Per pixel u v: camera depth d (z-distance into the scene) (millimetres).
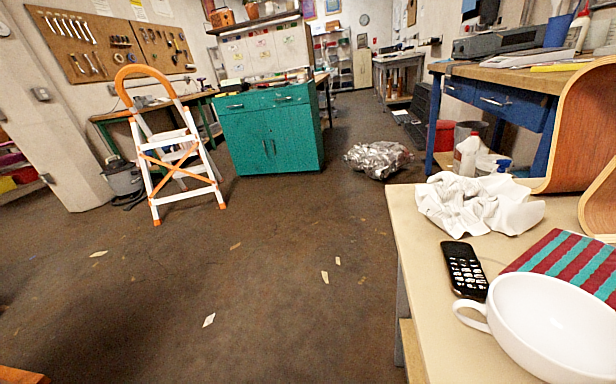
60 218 2498
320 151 2428
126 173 2519
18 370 440
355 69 7240
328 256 1385
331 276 1254
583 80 348
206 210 2127
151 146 1958
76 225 2289
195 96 3418
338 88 7598
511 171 1432
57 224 2379
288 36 2133
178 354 1020
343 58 7138
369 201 1826
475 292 290
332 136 3528
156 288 1383
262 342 1006
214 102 2193
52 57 2368
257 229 1741
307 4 6957
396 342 775
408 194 529
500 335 221
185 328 1124
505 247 358
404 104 4660
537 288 256
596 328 221
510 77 779
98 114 2760
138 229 2025
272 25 2109
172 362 994
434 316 286
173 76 3920
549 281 246
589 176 395
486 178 454
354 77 7356
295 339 995
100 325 1218
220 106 2202
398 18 5775
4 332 1279
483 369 233
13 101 2030
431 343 261
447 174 467
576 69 659
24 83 2053
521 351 203
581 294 229
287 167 2393
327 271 1288
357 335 969
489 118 1807
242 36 2206
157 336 1111
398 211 480
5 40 1954
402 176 2092
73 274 1626
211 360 975
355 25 7017
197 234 1811
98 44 2775
